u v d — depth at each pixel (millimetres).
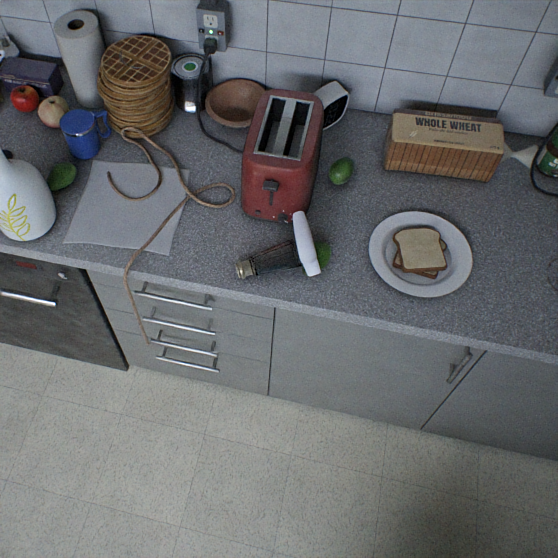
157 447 2076
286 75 1593
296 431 2088
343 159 1476
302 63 1548
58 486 2020
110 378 2215
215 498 1982
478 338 1272
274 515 1948
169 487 2005
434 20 1359
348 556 1878
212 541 1914
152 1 1501
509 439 1804
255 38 1519
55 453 2078
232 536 1920
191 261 1398
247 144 1330
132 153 1581
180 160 1562
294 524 1932
